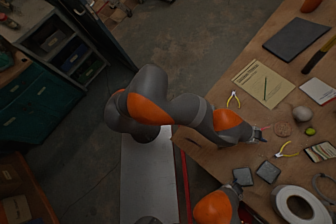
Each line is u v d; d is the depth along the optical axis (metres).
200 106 0.660
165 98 0.612
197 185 1.701
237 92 1.092
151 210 1.111
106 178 1.968
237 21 2.257
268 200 0.856
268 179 0.871
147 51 2.476
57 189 2.080
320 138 0.892
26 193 2.007
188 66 2.209
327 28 1.068
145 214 1.112
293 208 0.823
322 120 0.918
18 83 1.778
